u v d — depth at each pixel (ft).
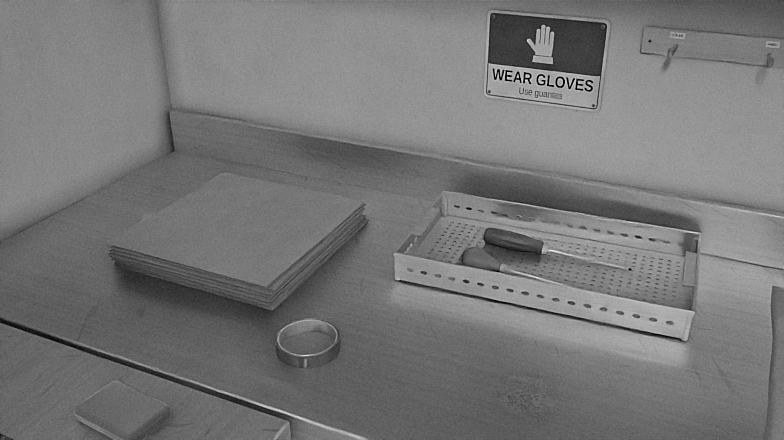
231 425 2.898
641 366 3.202
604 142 4.105
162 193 4.742
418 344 3.346
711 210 3.920
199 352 3.302
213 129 5.135
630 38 3.819
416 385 3.100
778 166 3.777
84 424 2.907
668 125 3.921
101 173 4.846
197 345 3.347
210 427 2.889
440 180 4.540
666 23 3.717
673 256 3.992
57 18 4.313
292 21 4.619
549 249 3.984
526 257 3.990
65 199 4.618
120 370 3.195
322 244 3.896
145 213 4.497
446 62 4.301
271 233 3.939
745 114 3.739
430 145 4.574
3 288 3.770
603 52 3.897
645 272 3.850
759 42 3.562
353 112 4.709
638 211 4.092
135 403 2.914
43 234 4.270
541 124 4.215
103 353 3.317
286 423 2.909
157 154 5.292
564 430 2.865
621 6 3.773
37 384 3.117
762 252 3.900
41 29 4.229
